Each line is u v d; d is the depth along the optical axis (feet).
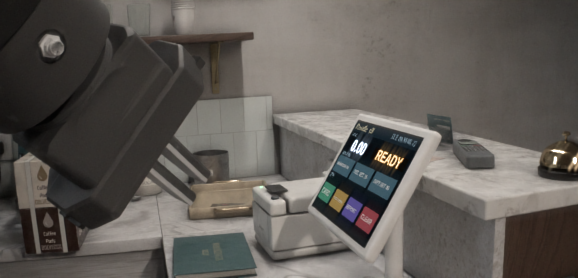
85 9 0.843
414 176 2.408
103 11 0.895
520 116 6.950
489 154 2.910
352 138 3.136
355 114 5.735
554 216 2.467
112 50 0.952
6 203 5.185
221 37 5.195
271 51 6.008
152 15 5.636
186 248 3.664
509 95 6.866
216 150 5.832
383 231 2.404
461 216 2.650
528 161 3.053
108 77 0.932
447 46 6.548
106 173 0.987
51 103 0.825
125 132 1.001
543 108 7.036
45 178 3.697
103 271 4.091
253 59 5.968
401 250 2.892
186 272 3.241
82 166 0.948
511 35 6.769
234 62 5.920
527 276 2.470
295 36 6.055
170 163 5.845
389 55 6.367
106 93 0.949
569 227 2.503
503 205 2.358
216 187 5.388
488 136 6.855
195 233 4.177
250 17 5.902
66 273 4.019
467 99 6.708
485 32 6.663
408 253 3.243
